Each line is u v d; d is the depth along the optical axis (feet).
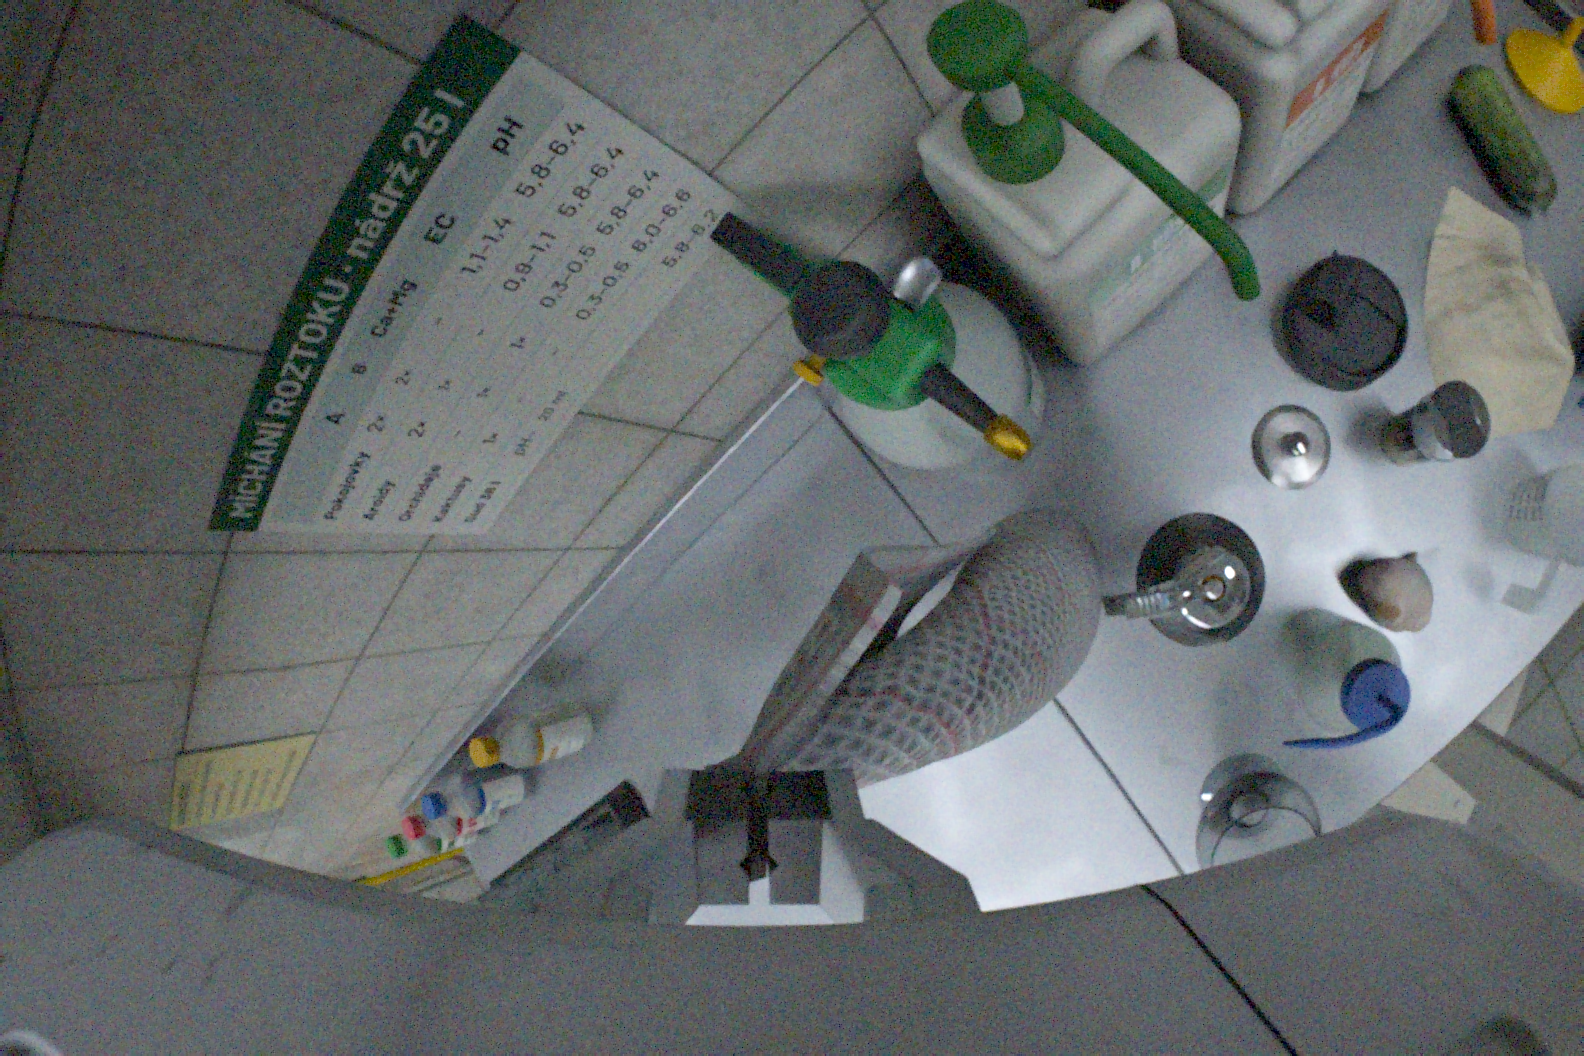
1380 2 0.795
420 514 1.319
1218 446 1.550
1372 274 1.245
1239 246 0.628
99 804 1.159
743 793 0.329
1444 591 1.239
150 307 0.595
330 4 0.493
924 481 1.916
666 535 2.088
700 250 1.229
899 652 0.591
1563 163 0.978
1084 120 0.697
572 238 1.018
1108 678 1.661
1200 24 0.956
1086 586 1.066
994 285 1.834
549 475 1.541
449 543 1.489
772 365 1.759
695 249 1.218
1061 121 0.987
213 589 1.037
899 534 1.945
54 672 0.805
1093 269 1.096
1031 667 0.728
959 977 0.172
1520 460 1.130
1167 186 0.657
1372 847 0.197
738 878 0.311
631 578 2.192
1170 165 0.986
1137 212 1.031
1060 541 1.133
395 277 0.852
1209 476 1.560
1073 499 1.725
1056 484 1.747
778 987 0.170
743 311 1.491
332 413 0.958
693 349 1.497
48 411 0.547
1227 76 1.015
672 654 2.298
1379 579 1.217
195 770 1.396
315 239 0.721
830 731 0.448
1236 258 0.635
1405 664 1.282
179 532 0.883
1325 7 0.783
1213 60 1.009
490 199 0.858
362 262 0.793
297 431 0.930
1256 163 1.211
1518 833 1.756
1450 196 1.197
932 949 0.185
